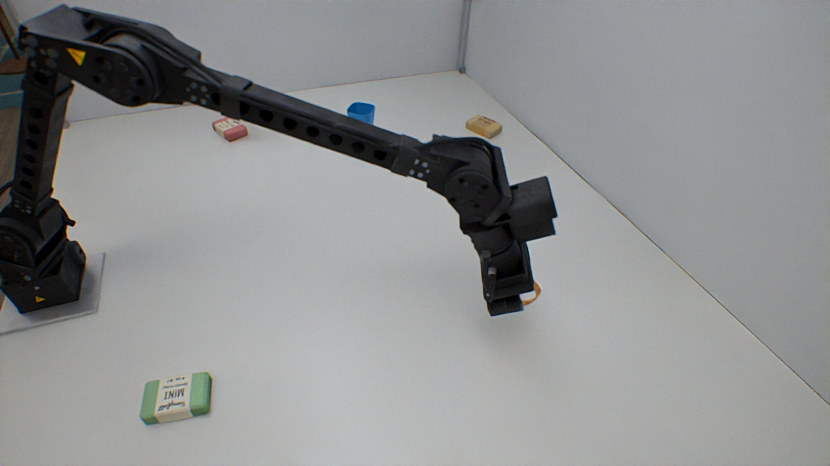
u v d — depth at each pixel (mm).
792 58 630
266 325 757
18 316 739
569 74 1071
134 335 732
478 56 1444
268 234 921
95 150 1125
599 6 938
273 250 888
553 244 930
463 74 1543
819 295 665
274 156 1132
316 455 605
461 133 1248
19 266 678
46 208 664
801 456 623
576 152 1111
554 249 920
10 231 645
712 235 813
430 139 1219
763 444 635
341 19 1319
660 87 846
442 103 1377
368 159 532
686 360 735
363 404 662
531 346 746
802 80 624
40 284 721
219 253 877
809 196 649
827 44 587
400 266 869
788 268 700
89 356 700
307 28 1300
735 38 697
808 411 674
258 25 1247
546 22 1104
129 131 1197
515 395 681
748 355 746
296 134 517
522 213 554
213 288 812
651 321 792
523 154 1181
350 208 992
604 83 975
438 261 883
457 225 963
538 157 1173
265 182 1051
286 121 534
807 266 673
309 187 1043
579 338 761
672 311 811
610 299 827
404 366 710
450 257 892
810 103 622
